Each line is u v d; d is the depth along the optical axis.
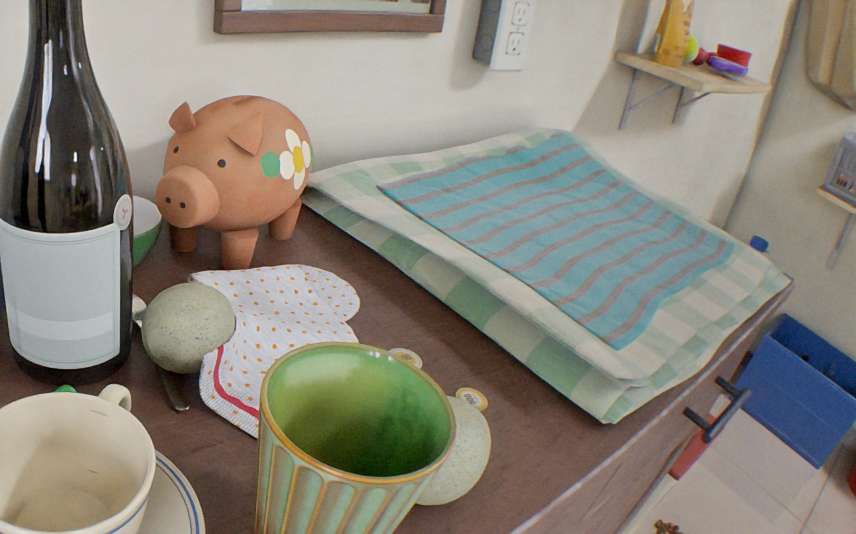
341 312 0.471
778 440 1.302
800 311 1.367
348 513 0.232
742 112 1.226
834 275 1.231
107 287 0.371
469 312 0.452
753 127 1.328
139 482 0.288
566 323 0.388
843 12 0.963
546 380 0.388
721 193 1.424
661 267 0.505
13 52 0.499
